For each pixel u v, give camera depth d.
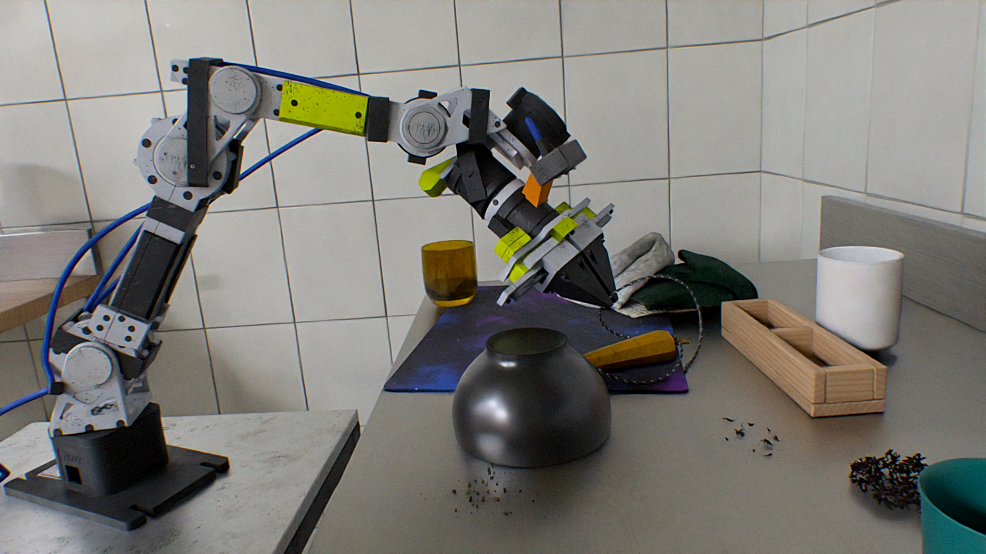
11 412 1.498
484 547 0.406
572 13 1.261
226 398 1.470
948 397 0.550
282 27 1.287
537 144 0.652
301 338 1.431
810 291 0.874
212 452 0.765
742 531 0.401
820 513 0.412
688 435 0.522
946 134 0.750
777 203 1.243
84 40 1.307
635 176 1.326
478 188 0.686
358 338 1.426
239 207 1.371
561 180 1.334
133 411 0.686
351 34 1.285
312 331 1.427
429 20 1.274
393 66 1.296
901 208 0.847
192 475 0.696
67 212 1.387
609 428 0.529
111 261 1.408
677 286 0.820
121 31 1.301
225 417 0.859
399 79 1.301
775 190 1.249
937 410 0.530
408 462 0.516
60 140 1.354
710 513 0.421
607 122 1.304
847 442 0.493
